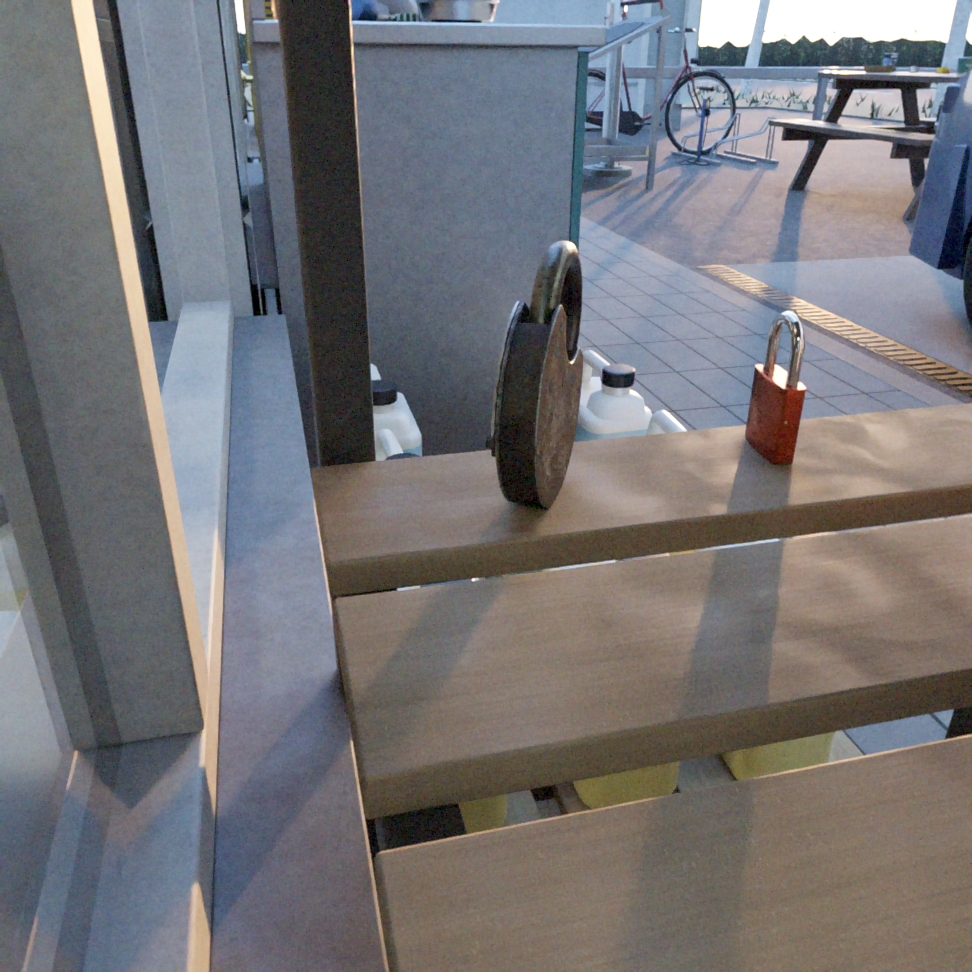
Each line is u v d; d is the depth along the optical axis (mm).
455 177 1411
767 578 359
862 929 215
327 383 440
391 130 1356
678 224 4635
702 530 409
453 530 393
